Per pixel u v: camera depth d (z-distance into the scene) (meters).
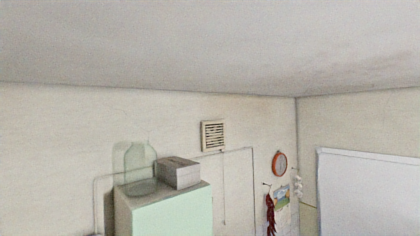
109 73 0.645
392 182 1.449
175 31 0.330
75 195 0.864
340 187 1.721
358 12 0.283
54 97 0.827
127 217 0.762
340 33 0.360
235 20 0.297
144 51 0.430
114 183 0.964
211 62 0.543
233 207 1.470
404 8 0.276
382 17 0.301
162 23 0.300
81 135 0.884
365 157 1.608
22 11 0.254
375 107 1.560
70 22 0.287
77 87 0.879
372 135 1.578
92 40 0.359
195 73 0.688
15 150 0.750
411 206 1.373
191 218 0.876
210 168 1.342
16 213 0.747
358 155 1.646
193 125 1.263
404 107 1.428
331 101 1.812
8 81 0.731
